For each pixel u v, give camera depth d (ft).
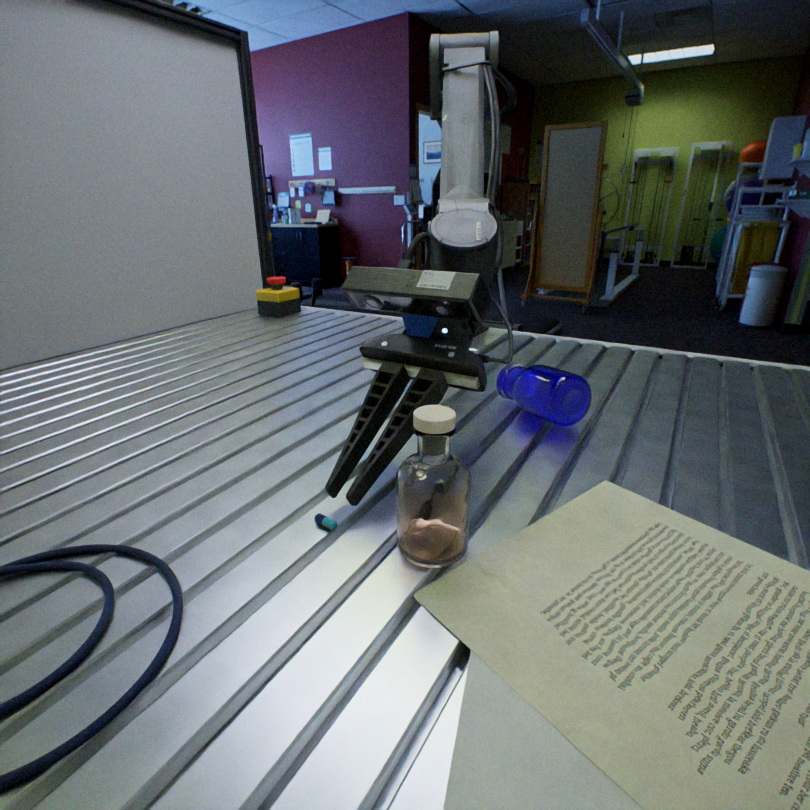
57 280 2.574
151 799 0.669
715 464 1.446
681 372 2.229
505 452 1.540
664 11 18.581
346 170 22.285
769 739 0.695
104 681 0.807
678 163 28.132
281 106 22.999
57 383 2.222
